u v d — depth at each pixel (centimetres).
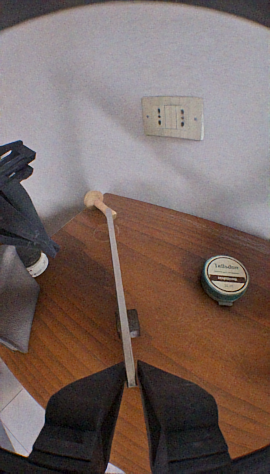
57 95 39.7
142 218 40.7
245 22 10.3
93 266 32.9
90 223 42.2
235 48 14.7
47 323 25.9
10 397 77.9
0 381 85.0
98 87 32.9
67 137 48.2
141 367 9.6
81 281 30.9
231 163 28.1
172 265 30.4
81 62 30.0
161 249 33.4
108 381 7.4
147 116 31.2
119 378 8.5
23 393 80.2
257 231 32.2
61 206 74.9
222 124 24.8
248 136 23.2
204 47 17.3
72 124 44.0
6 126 62.0
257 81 16.4
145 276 29.8
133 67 26.1
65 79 35.1
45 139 54.1
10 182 15.0
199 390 5.4
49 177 66.8
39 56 32.9
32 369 20.8
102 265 32.8
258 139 22.3
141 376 9.4
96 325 24.9
